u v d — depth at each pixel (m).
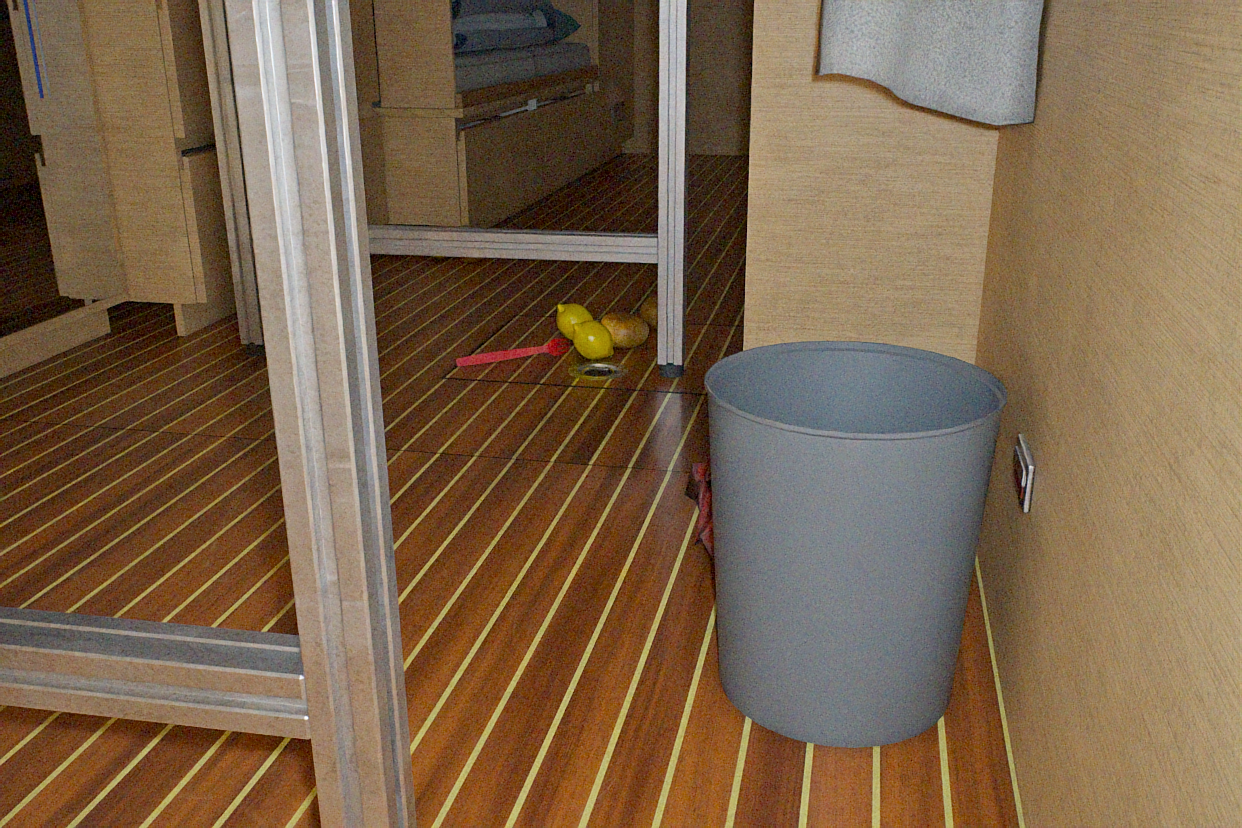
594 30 3.792
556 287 2.351
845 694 0.869
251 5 0.476
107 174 1.928
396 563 1.187
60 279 1.828
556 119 3.360
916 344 1.361
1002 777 0.853
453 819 0.812
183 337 2.009
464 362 1.837
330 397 0.532
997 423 0.841
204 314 2.065
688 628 1.059
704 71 4.339
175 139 1.894
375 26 2.567
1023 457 0.881
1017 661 0.882
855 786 0.844
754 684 0.907
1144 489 0.538
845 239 1.337
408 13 2.541
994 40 0.966
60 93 1.800
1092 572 0.638
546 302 2.232
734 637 0.915
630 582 1.145
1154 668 0.501
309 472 0.551
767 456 0.821
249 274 1.850
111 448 1.503
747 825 0.804
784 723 0.898
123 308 2.207
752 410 0.985
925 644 0.866
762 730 0.910
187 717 0.614
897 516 0.808
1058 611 0.730
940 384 0.957
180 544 1.232
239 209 1.815
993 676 0.981
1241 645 0.395
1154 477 0.522
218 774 0.861
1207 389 0.452
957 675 0.983
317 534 0.563
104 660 0.611
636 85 4.411
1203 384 0.458
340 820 0.618
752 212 1.349
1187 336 0.485
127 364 1.858
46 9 1.758
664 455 1.468
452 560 1.193
